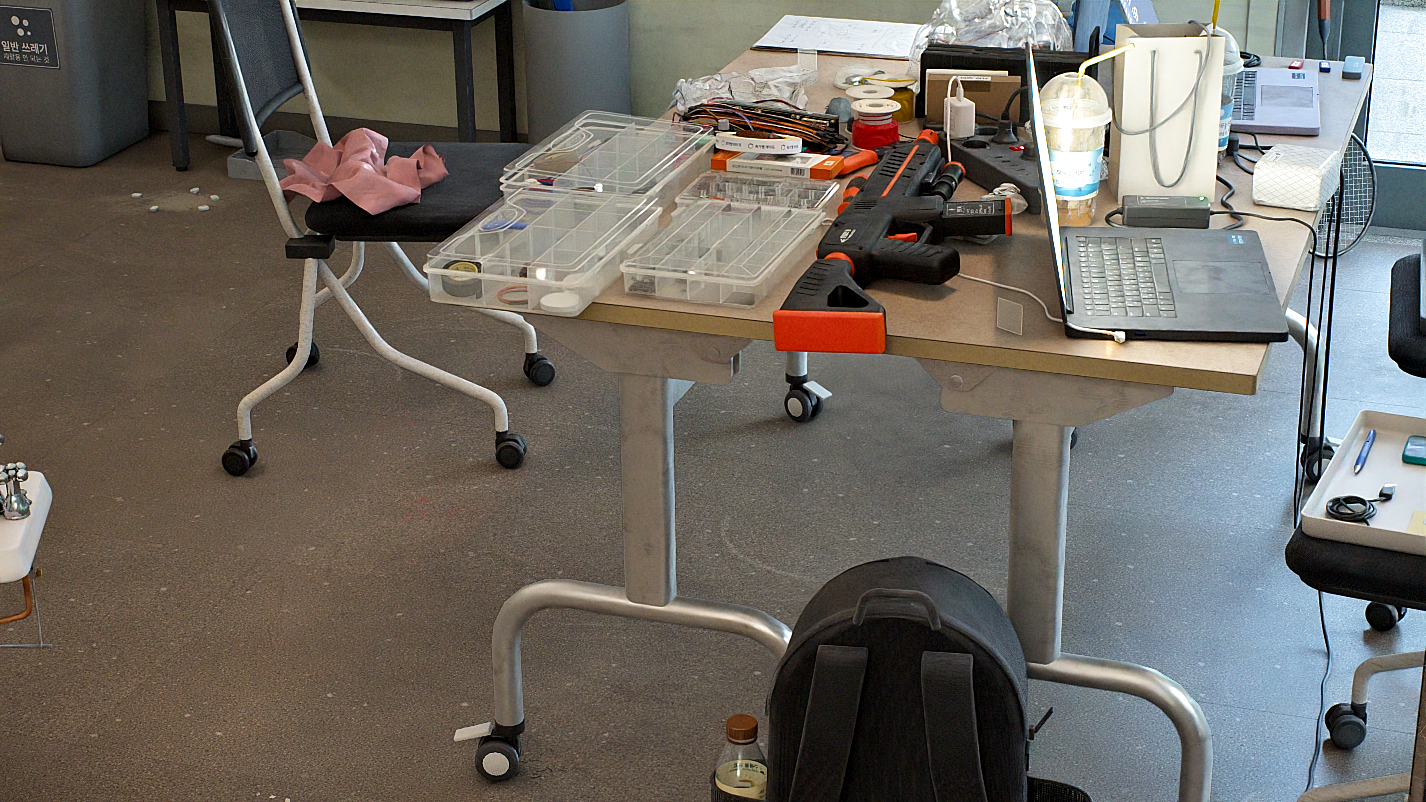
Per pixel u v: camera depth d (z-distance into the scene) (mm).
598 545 4013
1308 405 4154
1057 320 2890
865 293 2869
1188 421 4454
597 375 4693
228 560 3978
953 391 2909
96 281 5215
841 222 3103
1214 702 3518
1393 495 3042
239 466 4270
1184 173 3299
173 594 3870
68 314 5033
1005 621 2933
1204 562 3930
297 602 3839
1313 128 3592
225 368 4749
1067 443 2900
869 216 3120
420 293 5123
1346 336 4834
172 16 5789
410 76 5974
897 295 3003
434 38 5915
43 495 3340
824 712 2822
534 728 3474
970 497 4166
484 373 4709
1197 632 3713
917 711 2855
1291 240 3174
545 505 4157
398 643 3711
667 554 3134
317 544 4029
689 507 4143
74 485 4255
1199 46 3236
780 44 4091
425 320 4976
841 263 2968
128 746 3442
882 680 2846
